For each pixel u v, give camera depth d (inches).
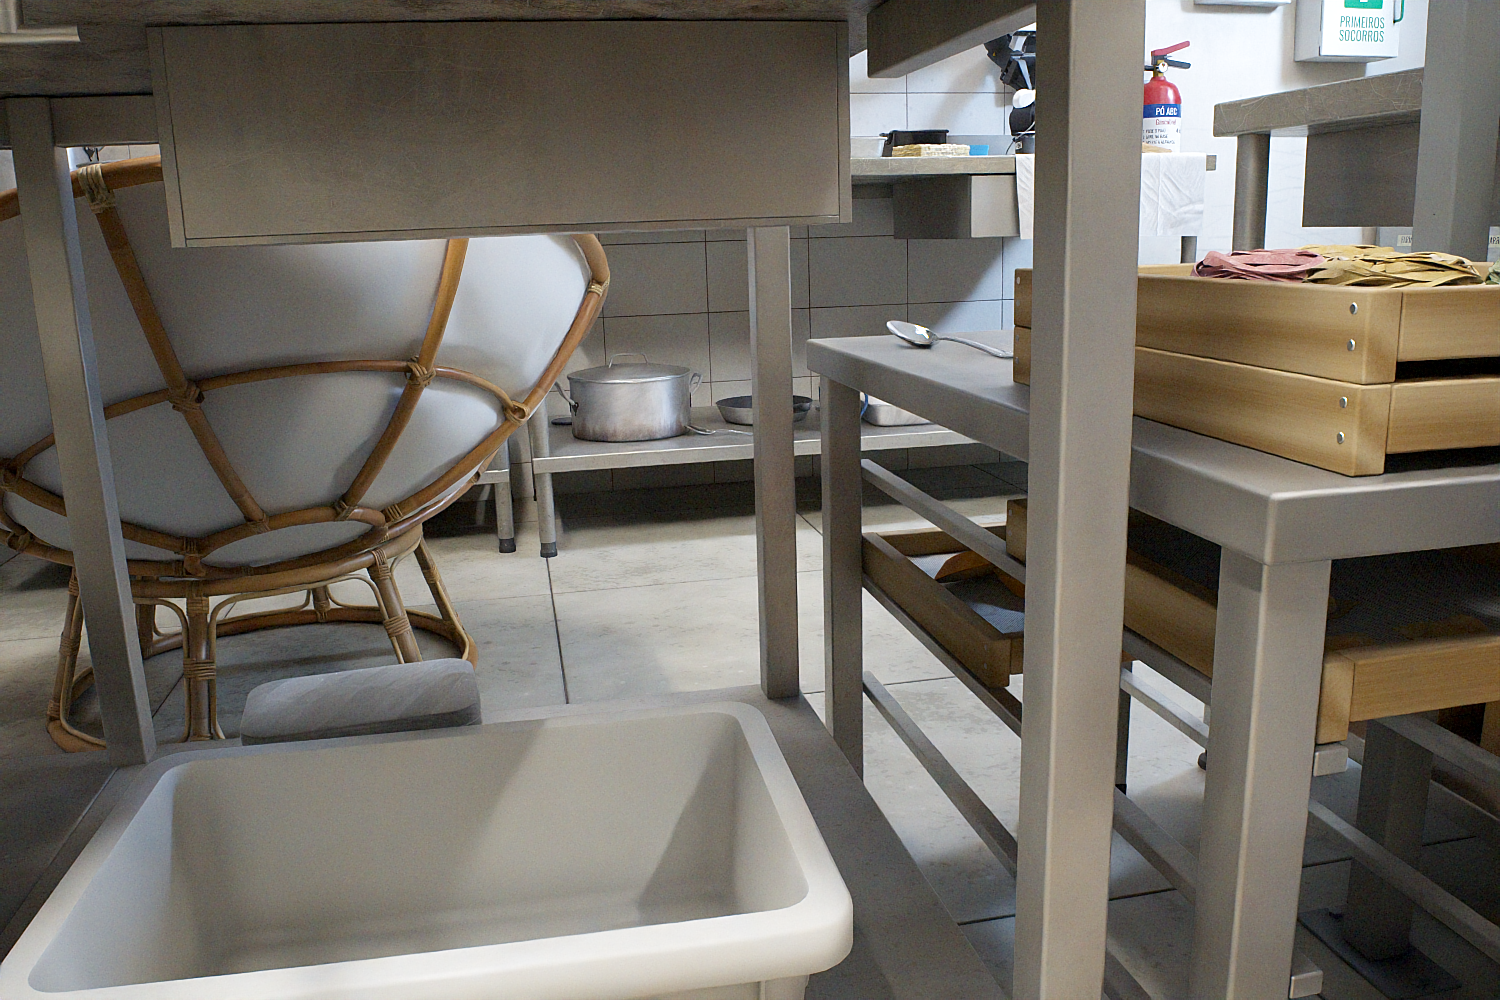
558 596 94.27
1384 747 42.41
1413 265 22.85
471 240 56.57
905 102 129.96
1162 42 134.76
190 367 51.60
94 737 69.10
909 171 103.85
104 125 41.37
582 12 30.41
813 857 26.89
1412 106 42.35
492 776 34.39
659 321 129.73
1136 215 20.97
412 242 53.80
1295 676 21.95
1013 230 107.31
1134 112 20.54
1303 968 23.89
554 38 31.31
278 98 30.24
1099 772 23.37
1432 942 45.21
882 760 63.34
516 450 129.60
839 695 53.63
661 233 127.70
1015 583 46.62
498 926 34.45
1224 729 22.95
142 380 51.35
